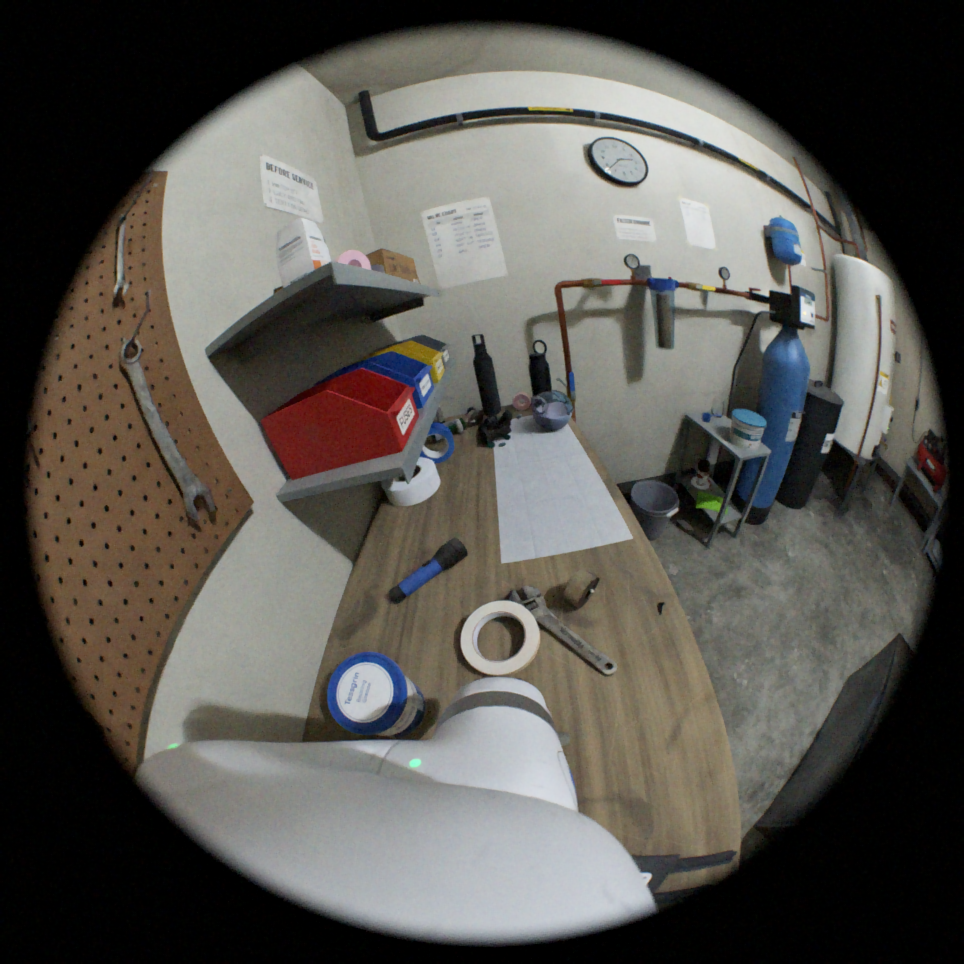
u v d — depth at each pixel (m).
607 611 0.385
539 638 0.361
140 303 0.093
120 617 0.075
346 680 0.278
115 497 0.101
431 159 0.646
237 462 0.316
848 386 0.726
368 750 0.083
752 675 0.660
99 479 0.080
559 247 0.923
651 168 0.583
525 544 0.538
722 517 1.152
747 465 1.229
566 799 0.058
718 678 0.739
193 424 0.219
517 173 0.706
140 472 0.138
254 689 0.232
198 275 0.185
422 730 0.285
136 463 0.133
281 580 0.365
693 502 1.595
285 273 0.255
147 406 0.136
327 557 0.502
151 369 0.142
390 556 0.583
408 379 0.516
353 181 0.621
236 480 0.292
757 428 0.879
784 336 0.726
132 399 0.121
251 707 0.210
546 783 0.063
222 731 0.142
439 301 1.074
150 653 0.103
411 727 0.273
